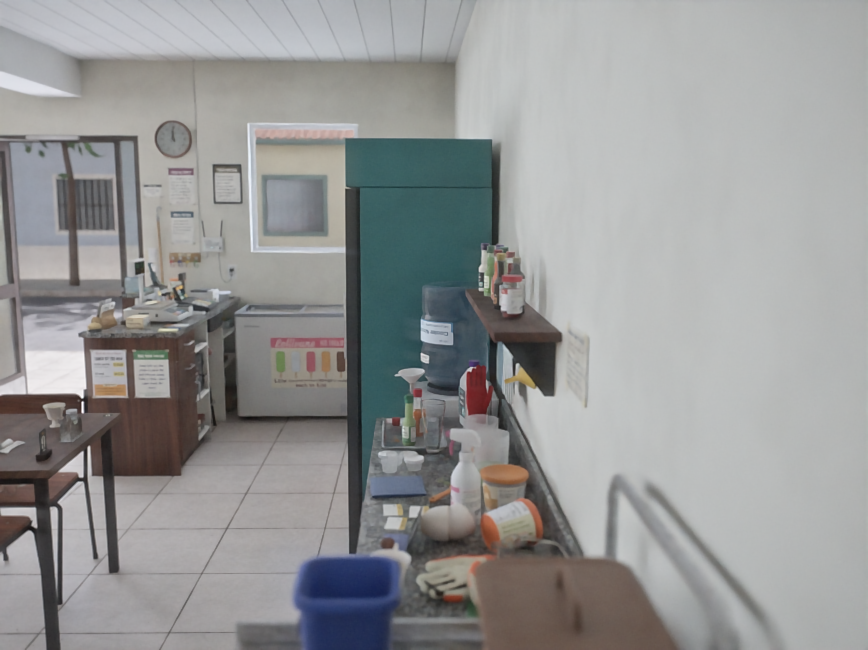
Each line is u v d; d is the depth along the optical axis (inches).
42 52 227.19
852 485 27.07
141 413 195.66
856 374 26.84
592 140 65.48
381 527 79.98
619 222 57.11
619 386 57.09
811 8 29.82
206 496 184.77
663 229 47.26
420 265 132.46
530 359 81.98
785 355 31.93
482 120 162.46
